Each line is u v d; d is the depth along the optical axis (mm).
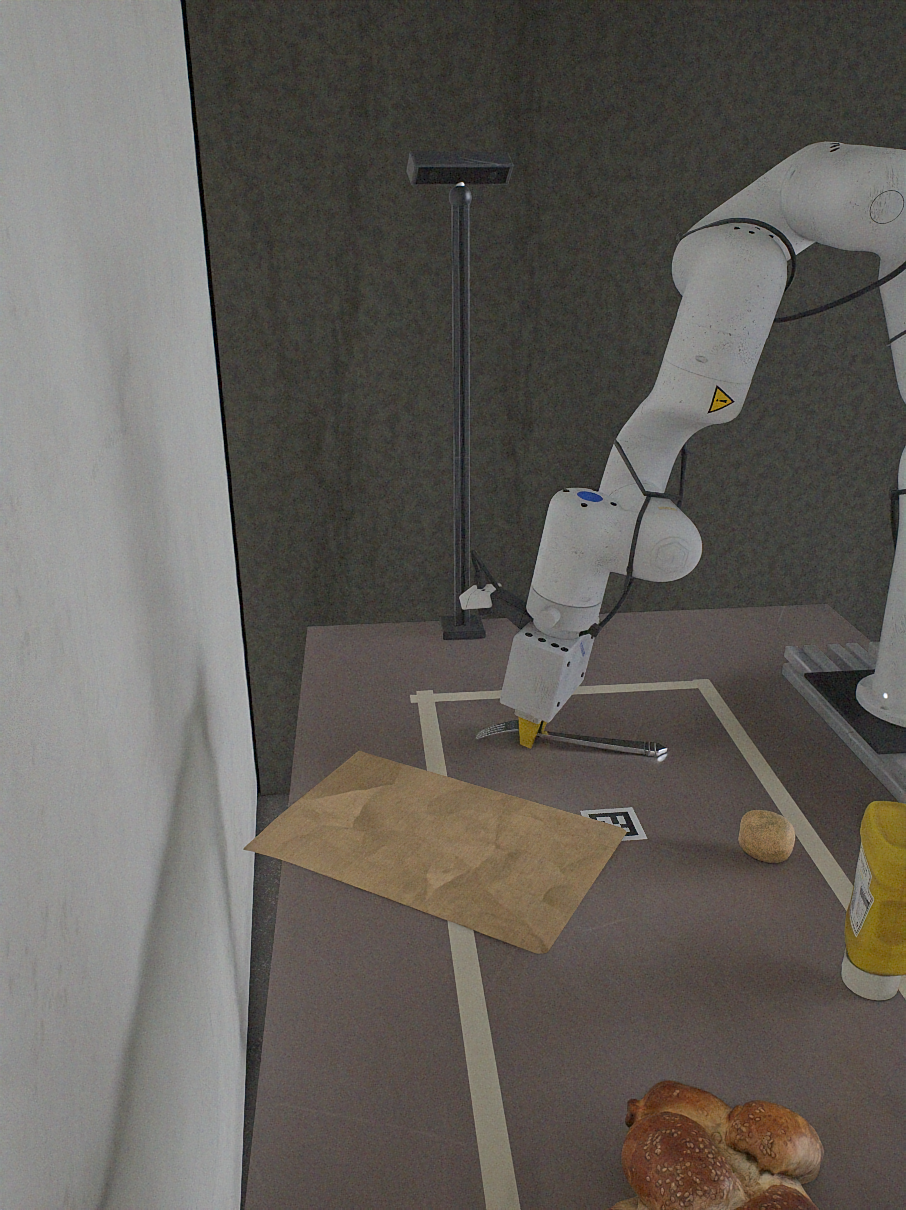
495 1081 685
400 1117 659
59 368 686
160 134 1380
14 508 556
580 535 954
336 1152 635
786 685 1238
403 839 945
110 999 711
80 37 845
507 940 814
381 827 963
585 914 845
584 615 998
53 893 582
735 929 826
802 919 836
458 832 954
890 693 1062
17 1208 481
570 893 868
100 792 724
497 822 969
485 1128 651
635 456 1030
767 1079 685
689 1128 571
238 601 2294
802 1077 686
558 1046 713
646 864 908
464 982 772
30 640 570
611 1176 618
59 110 743
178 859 1085
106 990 700
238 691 2108
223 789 1639
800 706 1187
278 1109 666
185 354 1510
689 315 892
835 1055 704
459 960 795
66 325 717
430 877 891
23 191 622
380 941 816
